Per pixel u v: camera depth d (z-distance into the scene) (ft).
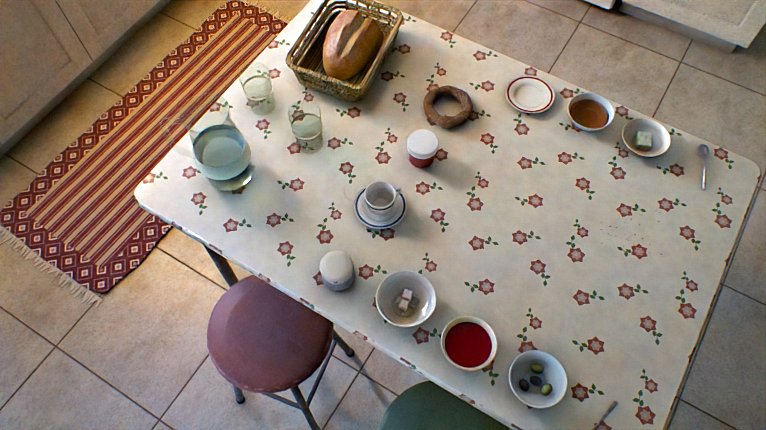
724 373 5.908
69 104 7.586
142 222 6.745
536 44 7.953
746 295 6.286
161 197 4.056
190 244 6.646
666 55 7.833
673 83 7.615
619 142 4.216
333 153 4.205
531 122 4.307
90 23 7.182
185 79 7.710
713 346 6.035
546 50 7.902
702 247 3.831
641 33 8.019
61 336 6.174
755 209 6.755
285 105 4.408
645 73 7.699
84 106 7.568
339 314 3.654
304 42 4.448
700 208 3.962
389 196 3.952
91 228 6.719
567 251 3.830
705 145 4.157
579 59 7.823
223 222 3.961
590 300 3.675
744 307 6.221
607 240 3.862
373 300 3.693
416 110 4.371
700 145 4.161
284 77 4.532
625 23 8.107
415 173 4.119
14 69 6.574
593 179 4.077
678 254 3.810
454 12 8.245
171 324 6.218
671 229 3.893
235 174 3.876
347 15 4.446
